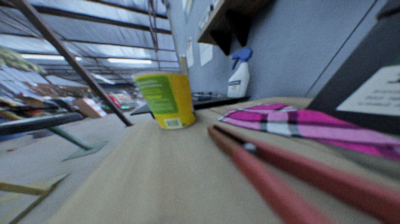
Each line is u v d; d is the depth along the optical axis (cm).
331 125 8.1
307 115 9.0
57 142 142.1
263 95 40.6
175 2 82.4
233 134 7.2
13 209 52.9
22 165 94.8
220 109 22.0
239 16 32.1
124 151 8.3
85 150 111.9
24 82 389.1
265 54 34.3
